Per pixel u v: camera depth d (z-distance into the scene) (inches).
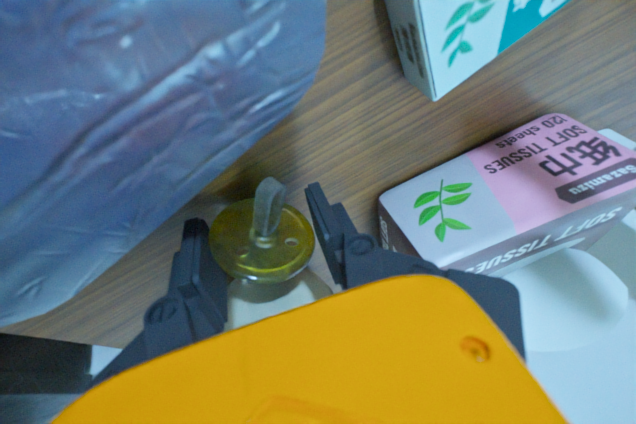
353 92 5.38
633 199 6.81
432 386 2.36
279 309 6.62
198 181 3.77
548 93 7.66
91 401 2.76
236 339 2.90
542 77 7.14
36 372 12.17
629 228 11.36
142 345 3.99
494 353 2.51
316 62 3.34
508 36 4.75
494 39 4.68
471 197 7.04
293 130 5.44
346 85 5.22
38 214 3.26
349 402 2.35
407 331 2.70
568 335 7.21
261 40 2.86
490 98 6.94
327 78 4.99
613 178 6.65
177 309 4.03
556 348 7.27
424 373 2.43
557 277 7.47
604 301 7.13
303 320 2.93
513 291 3.76
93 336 7.43
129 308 7.21
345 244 4.39
